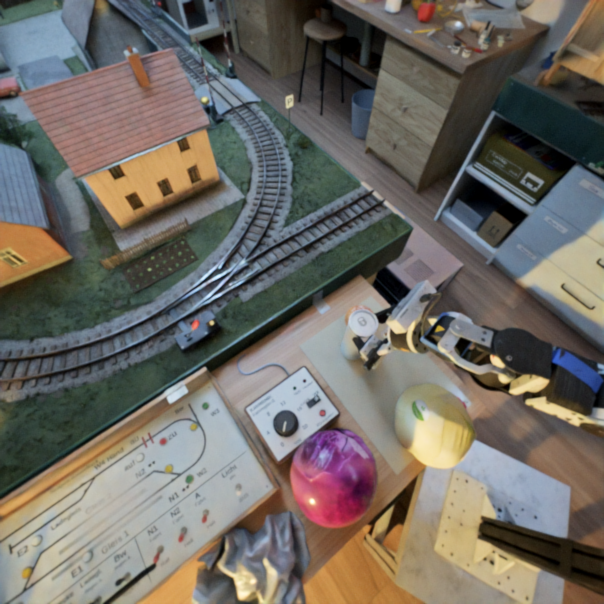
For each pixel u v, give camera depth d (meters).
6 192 0.706
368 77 2.667
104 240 0.842
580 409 0.378
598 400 0.392
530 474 0.919
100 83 0.675
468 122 1.841
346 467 0.496
